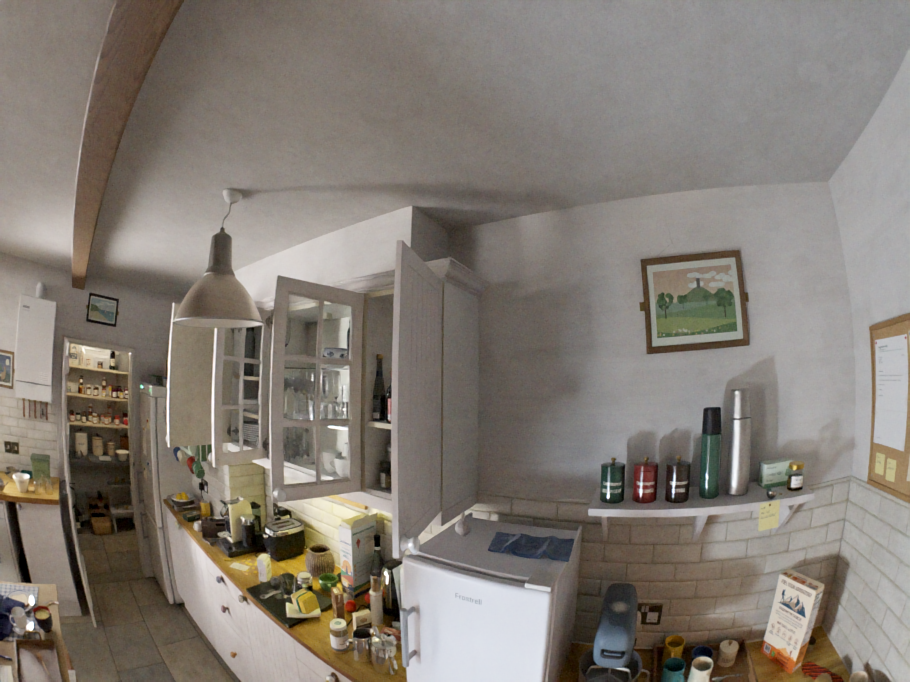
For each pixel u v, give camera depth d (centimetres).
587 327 132.5
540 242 146.2
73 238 104.2
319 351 132.0
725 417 101.5
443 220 157.5
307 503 198.2
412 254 100.5
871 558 40.9
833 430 75.6
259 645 128.2
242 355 164.1
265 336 182.3
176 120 76.3
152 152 86.2
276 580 142.6
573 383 132.5
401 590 133.7
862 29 25.0
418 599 91.6
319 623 123.4
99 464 252.1
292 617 120.2
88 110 45.4
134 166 89.9
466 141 102.8
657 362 117.4
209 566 159.0
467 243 163.4
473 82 79.2
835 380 77.7
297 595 129.0
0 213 71.4
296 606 126.1
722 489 93.0
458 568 90.7
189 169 101.2
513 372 145.4
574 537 106.1
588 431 127.2
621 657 67.0
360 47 67.2
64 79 41.5
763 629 74.7
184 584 187.0
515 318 147.8
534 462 136.0
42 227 104.8
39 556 92.6
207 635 175.2
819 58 41.2
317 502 193.0
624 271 127.5
